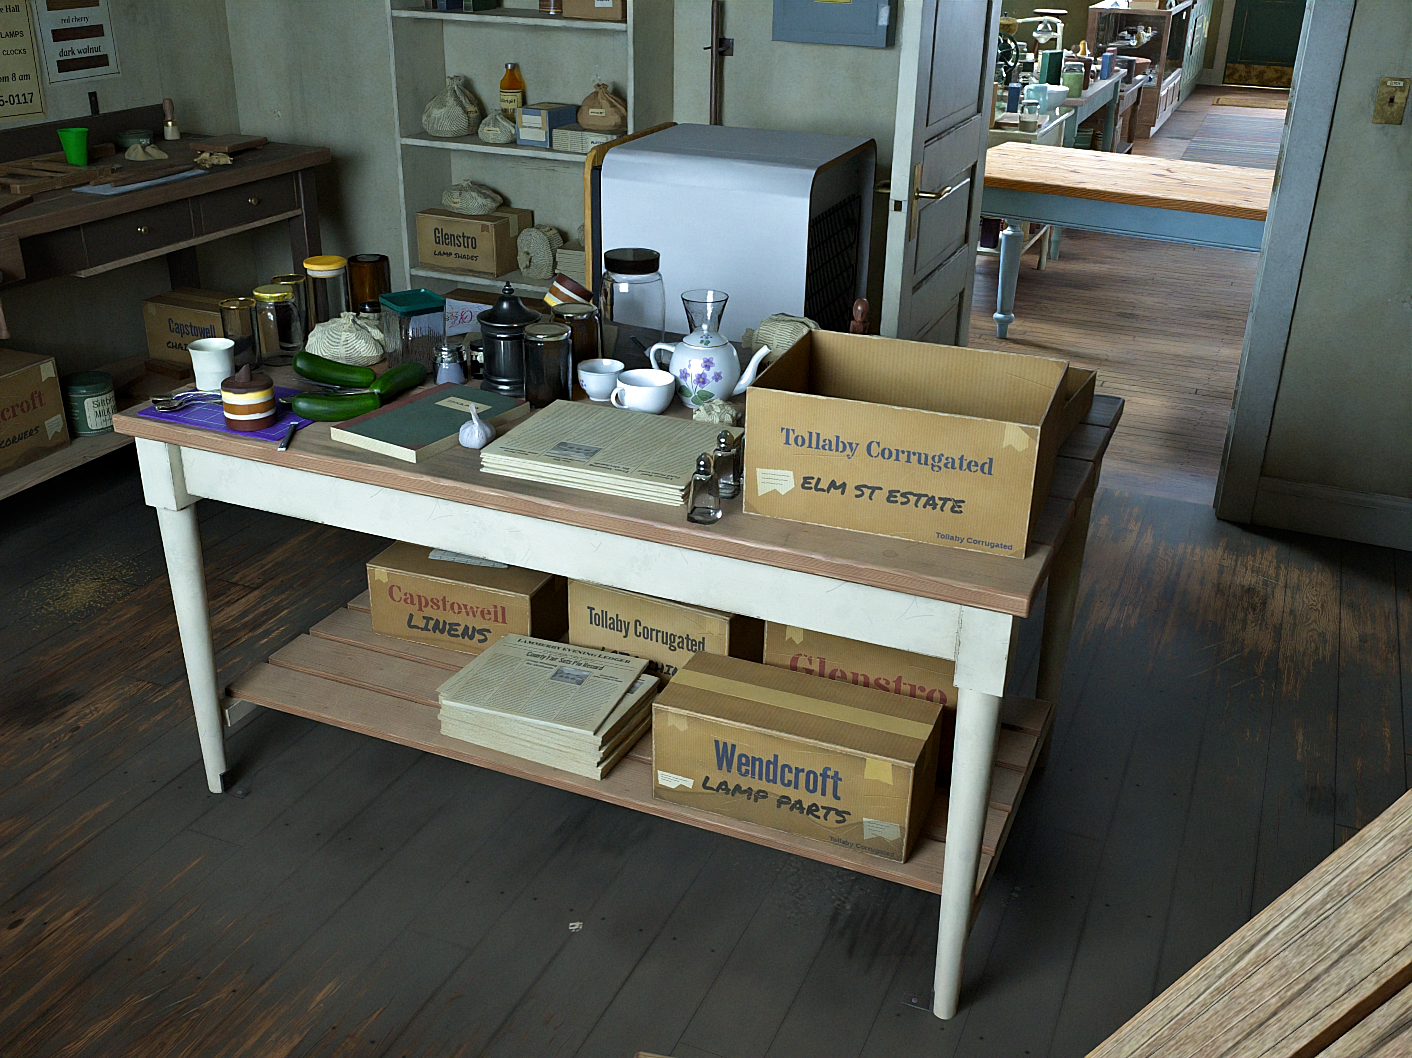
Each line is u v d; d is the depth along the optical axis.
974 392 2.213
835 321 3.514
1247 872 2.592
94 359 4.528
